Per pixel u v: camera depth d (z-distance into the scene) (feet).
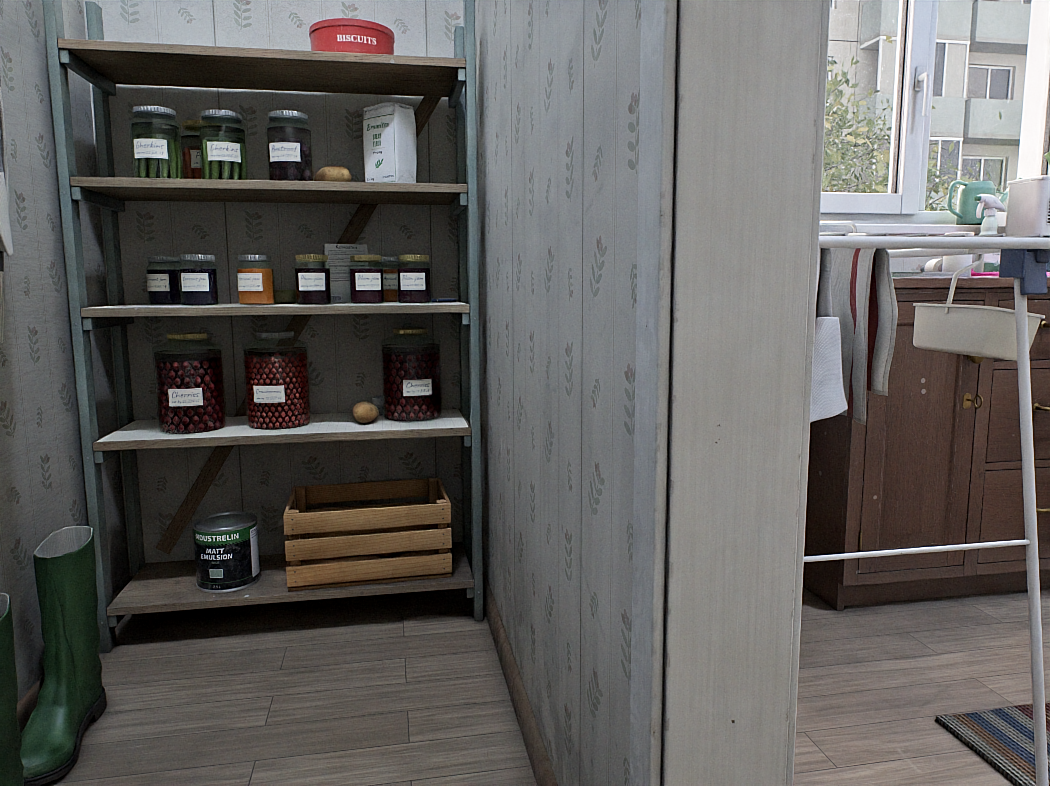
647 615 2.264
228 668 5.464
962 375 6.206
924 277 5.963
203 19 6.133
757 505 2.206
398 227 6.637
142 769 4.330
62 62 5.129
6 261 4.633
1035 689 3.573
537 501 4.154
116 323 5.882
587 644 3.156
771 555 2.237
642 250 2.210
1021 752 4.398
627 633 2.604
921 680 5.253
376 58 5.481
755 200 2.078
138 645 5.820
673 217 2.069
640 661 2.342
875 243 3.176
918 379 6.140
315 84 6.065
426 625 6.135
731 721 2.289
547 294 3.734
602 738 2.966
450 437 6.977
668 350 2.111
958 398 6.233
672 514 2.160
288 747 4.529
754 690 2.289
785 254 2.116
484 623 6.166
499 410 5.495
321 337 6.643
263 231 6.436
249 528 6.015
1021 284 3.566
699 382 2.120
